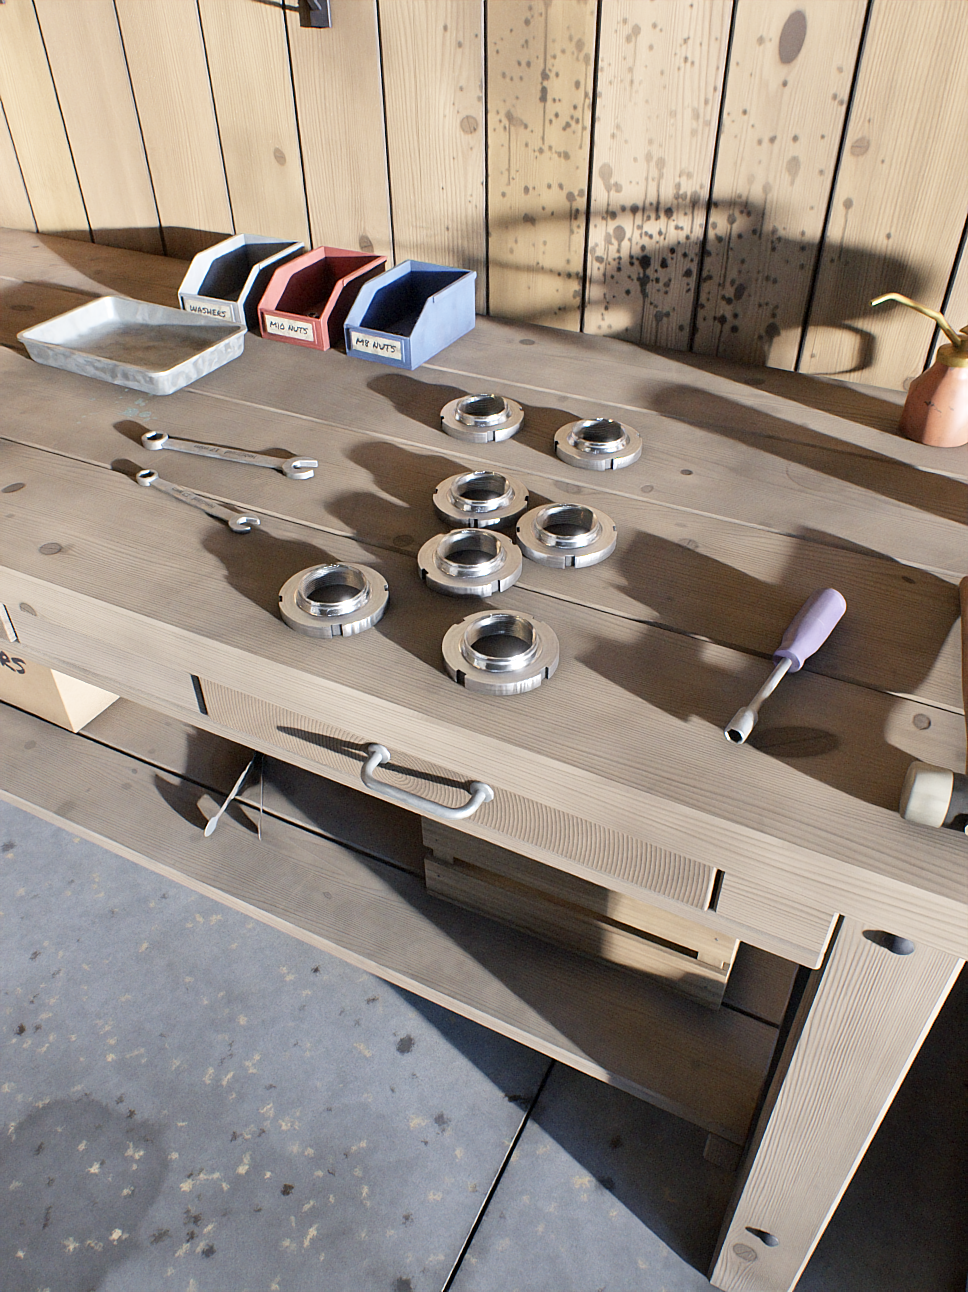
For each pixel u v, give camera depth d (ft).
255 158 4.615
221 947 5.194
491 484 3.261
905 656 2.619
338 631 2.698
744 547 3.024
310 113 4.357
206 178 4.802
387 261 4.609
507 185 4.141
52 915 5.357
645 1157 4.353
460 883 4.192
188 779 4.933
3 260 5.139
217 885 4.403
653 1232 4.120
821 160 3.556
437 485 3.327
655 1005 3.935
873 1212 4.173
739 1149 3.591
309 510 3.210
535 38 3.761
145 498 3.277
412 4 3.894
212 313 4.352
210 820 4.598
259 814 4.720
